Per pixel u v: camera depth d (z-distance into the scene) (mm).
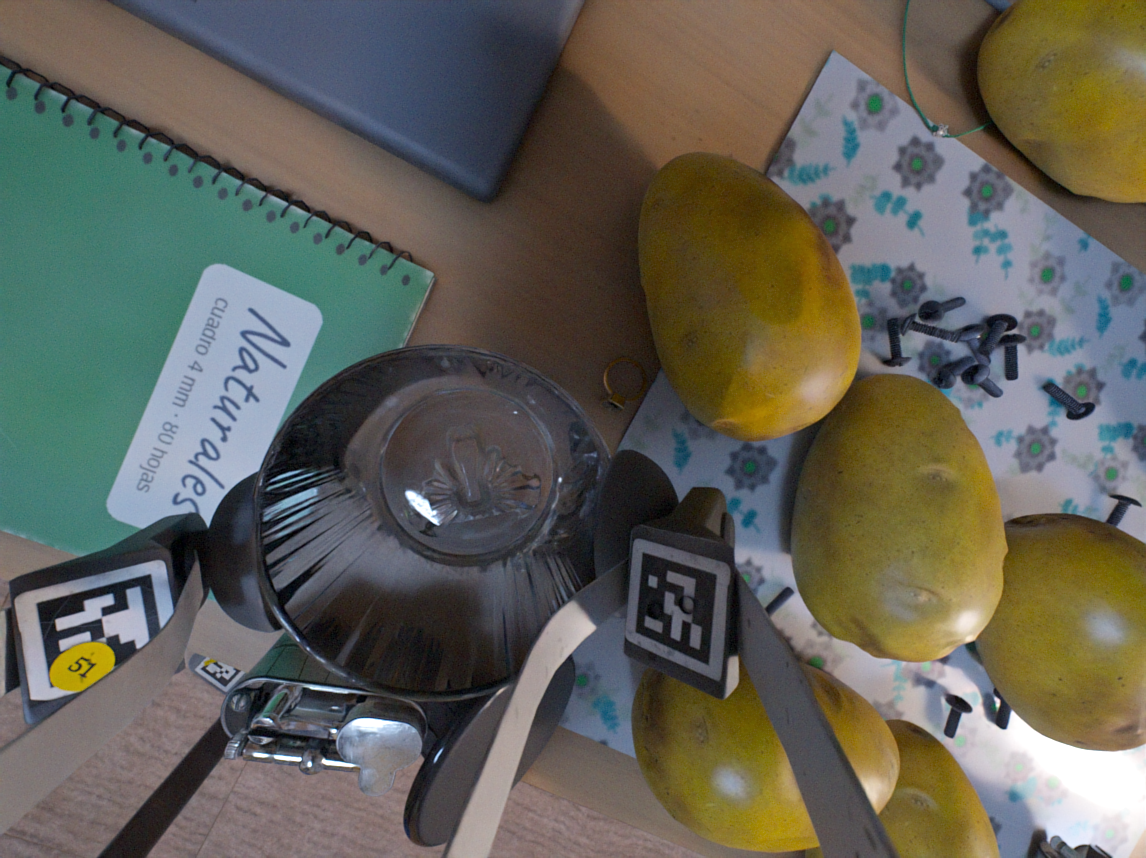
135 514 180
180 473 180
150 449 178
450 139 175
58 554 186
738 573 74
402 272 183
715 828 162
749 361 146
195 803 941
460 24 172
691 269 151
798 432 219
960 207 218
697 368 157
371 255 181
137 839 519
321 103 170
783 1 202
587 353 205
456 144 175
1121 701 178
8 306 169
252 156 182
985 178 219
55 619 79
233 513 106
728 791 157
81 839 921
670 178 163
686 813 166
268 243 177
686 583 77
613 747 221
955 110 215
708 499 99
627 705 220
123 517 179
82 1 172
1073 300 230
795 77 205
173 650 76
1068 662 182
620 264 203
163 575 88
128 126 168
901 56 210
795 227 147
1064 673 185
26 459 174
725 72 201
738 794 156
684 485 214
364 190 188
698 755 162
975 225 220
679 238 154
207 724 930
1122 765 258
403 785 989
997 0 210
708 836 166
